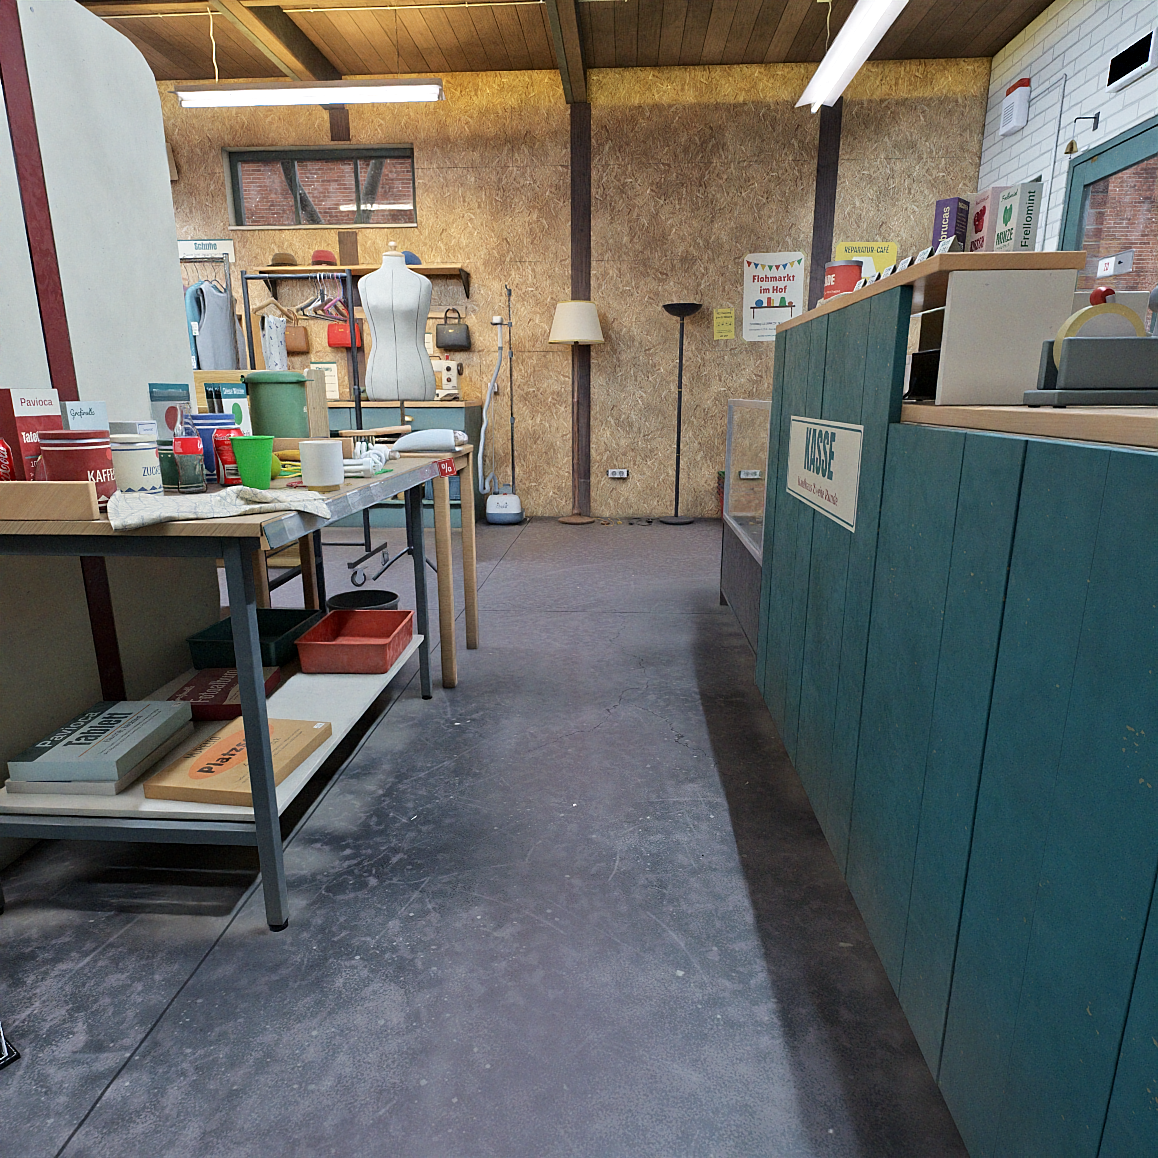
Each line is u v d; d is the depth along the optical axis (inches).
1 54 58.66
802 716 71.75
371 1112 39.70
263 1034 44.55
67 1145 38.00
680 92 200.66
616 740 82.04
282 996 47.35
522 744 81.16
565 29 161.48
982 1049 35.57
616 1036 44.35
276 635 89.89
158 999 47.14
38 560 63.02
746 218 207.04
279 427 91.92
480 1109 39.86
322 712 68.89
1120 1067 25.68
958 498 38.79
